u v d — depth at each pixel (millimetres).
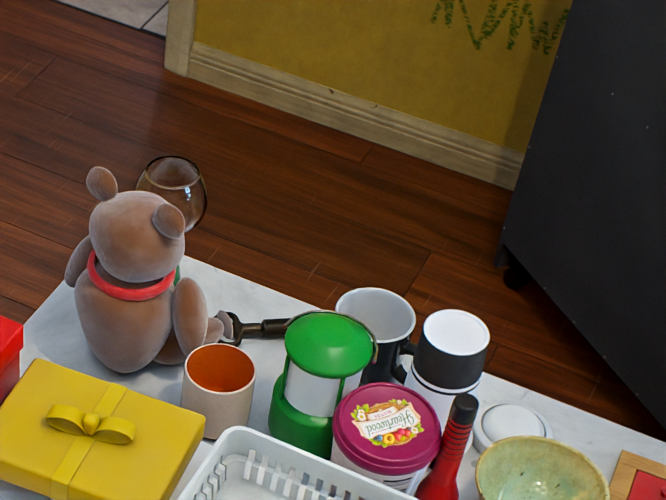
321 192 3100
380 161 3187
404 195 3109
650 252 2432
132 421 1510
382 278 2918
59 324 1756
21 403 1518
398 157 3201
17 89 3294
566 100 2545
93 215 1591
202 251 2944
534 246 2735
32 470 1455
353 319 1583
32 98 3273
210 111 3280
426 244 3000
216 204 3051
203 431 1530
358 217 3049
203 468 1457
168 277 1619
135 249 1558
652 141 2364
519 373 2752
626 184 2448
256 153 3182
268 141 3215
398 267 2944
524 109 3020
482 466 1565
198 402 1599
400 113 3165
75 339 1740
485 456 1569
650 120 2357
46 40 3437
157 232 1559
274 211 3046
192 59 3334
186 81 3355
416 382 1565
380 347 1640
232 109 3290
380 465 1486
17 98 3270
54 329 1750
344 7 3072
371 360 1657
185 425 1510
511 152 3093
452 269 2950
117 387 1541
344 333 1539
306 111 3269
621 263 2508
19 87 3300
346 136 3244
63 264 2892
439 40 3014
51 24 3485
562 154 2590
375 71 3133
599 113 2470
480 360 1529
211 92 3331
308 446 1599
